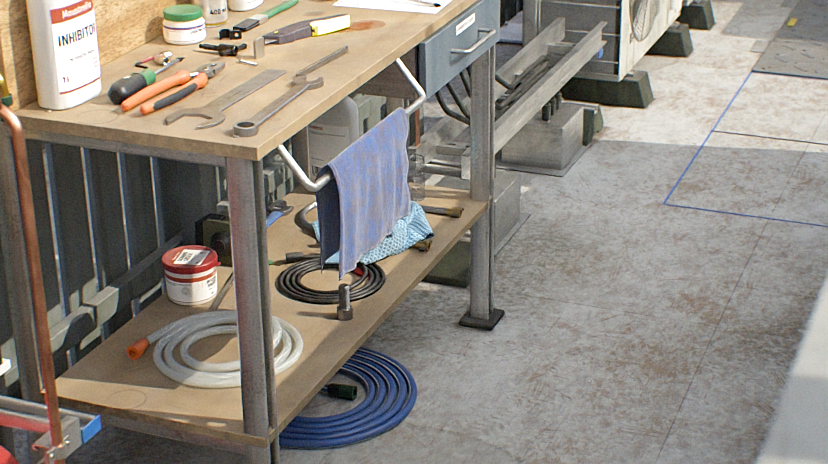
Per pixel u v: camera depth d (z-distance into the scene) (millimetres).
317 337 2753
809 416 693
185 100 2422
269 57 2624
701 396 3135
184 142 2269
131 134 2301
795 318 3446
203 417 2502
